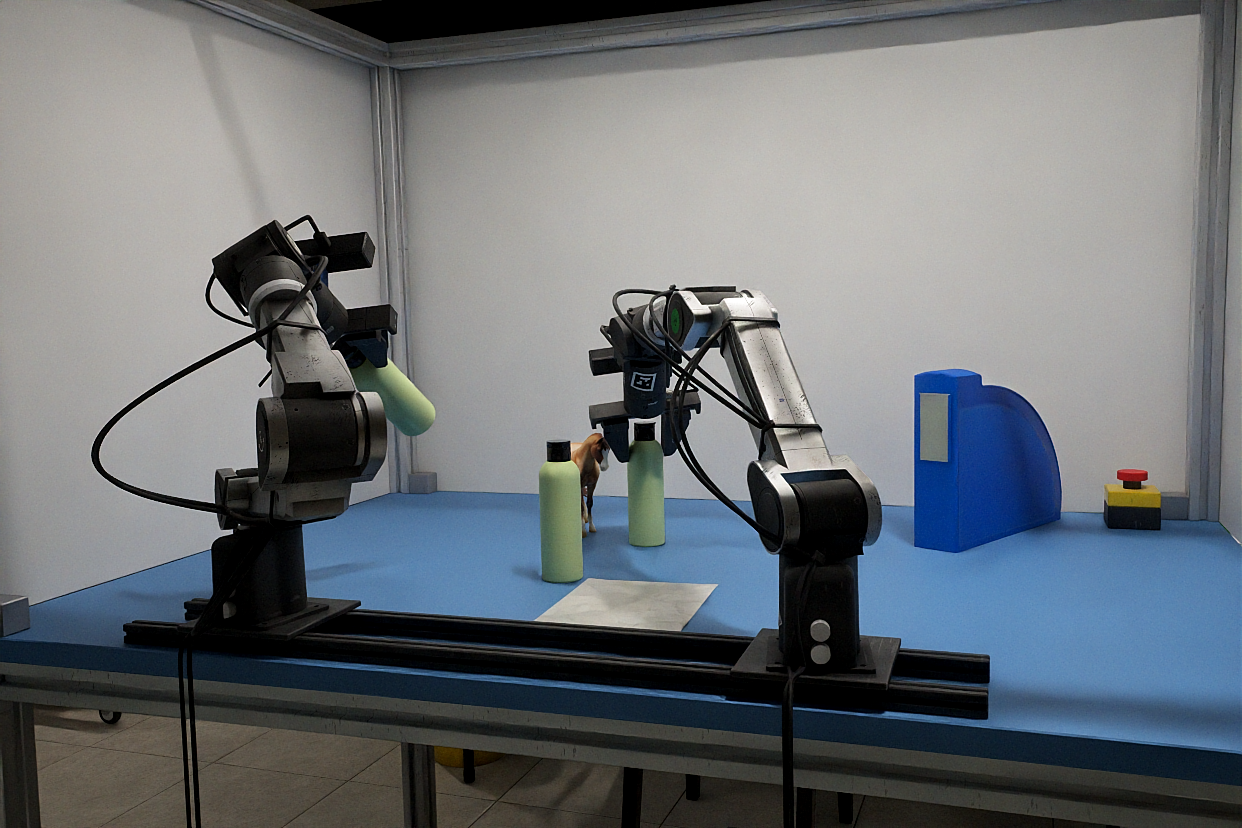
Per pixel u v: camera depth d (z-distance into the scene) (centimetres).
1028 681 97.5
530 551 154.4
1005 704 92.1
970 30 171.6
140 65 148.1
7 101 128.9
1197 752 82.9
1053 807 87.5
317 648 108.5
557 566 135.8
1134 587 128.2
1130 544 150.4
